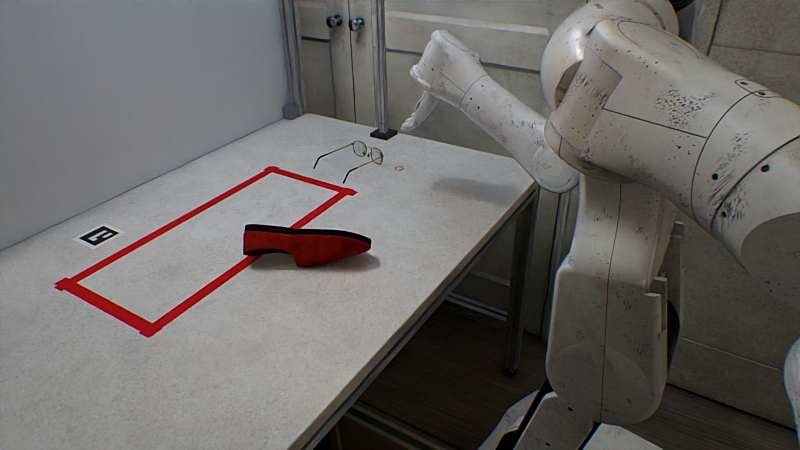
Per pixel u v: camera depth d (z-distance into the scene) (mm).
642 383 740
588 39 443
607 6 491
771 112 338
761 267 340
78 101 1265
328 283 1092
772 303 1532
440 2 1660
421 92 1833
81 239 1239
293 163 1553
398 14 1746
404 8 1731
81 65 1249
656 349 708
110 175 1379
